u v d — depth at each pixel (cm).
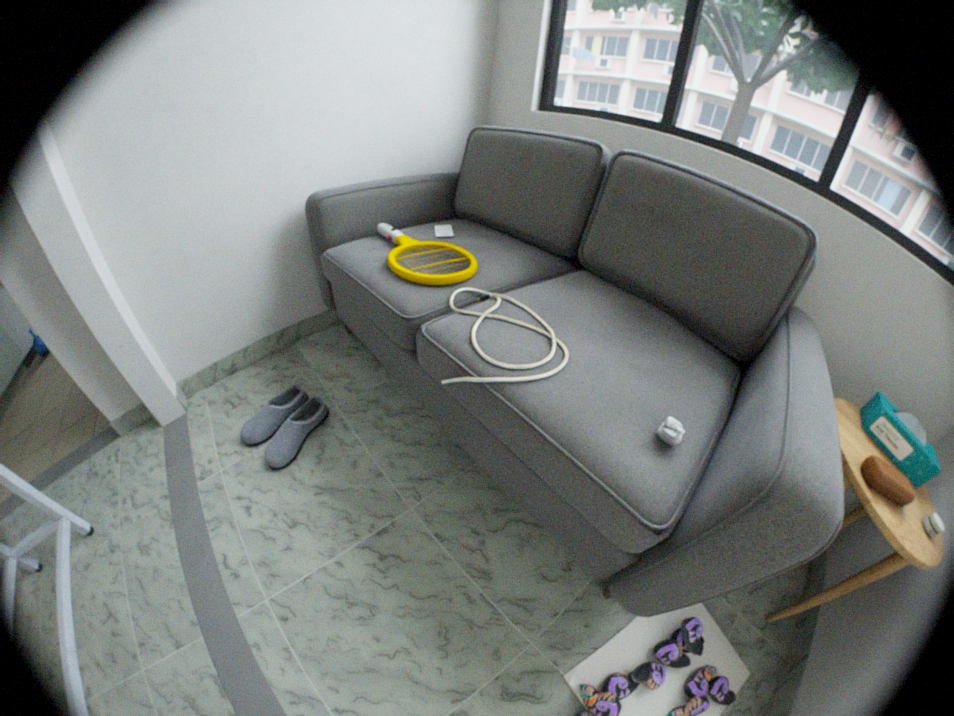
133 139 37.6
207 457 80.0
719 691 41.2
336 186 91.4
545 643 56.8
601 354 55.6
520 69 81.5
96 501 60.2
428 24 62.7
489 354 53.8
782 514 20.3
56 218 29.8
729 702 39.3
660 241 62.9
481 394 51.0
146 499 66.0
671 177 54.1
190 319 82.4
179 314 78.3
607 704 42.0
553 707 46.6
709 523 30.0
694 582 31.9
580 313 63.8
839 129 29.0
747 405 43.0
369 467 84.9
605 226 71.5
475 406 54.2
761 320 51.5
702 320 61.7
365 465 85.2
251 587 57.9
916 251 26.6
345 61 60.4
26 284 32.7
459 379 52.7
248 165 66.5
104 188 39.2
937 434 30.8
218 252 77.3
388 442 91.2
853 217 36.1
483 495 81.9
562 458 42.8
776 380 35.5
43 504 37.2
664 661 49.2
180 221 62.1
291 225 90.0
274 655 48.5
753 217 44.5
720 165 58.1
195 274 75.5
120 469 70.2
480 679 51.1
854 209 36.3
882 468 26.9
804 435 23.3
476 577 67.1
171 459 77.1
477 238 92.4
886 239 31.1
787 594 57.9
